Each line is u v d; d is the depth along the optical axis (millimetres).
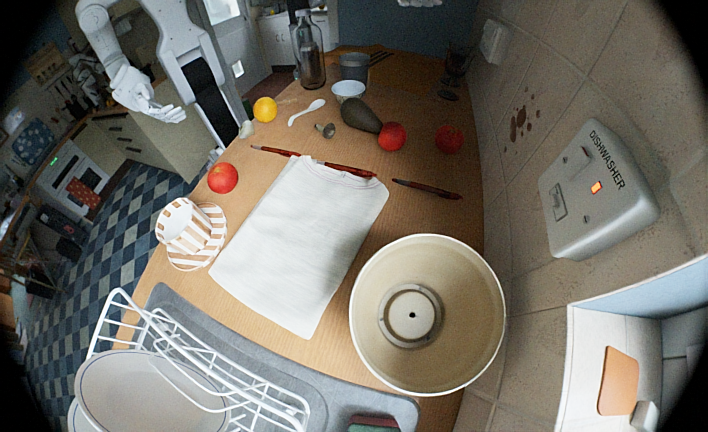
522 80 246
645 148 60
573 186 110
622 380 66
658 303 62
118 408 75
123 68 287
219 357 237
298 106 534
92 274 1100
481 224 338
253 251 310
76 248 1131
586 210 95
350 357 242
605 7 60
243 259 303
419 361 210
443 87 601
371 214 336
